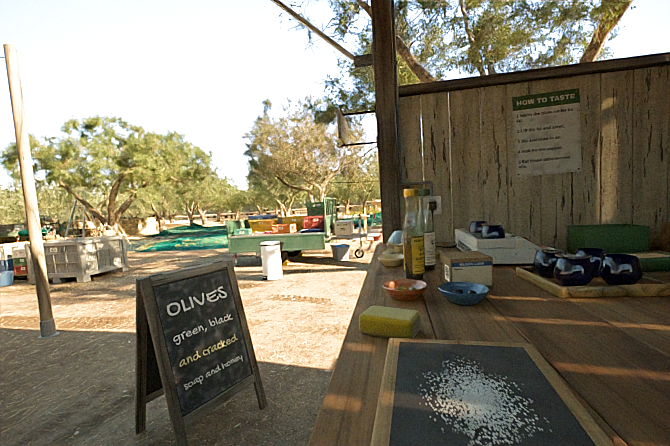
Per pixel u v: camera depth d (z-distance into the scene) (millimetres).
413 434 252
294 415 1685
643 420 268
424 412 277
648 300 548
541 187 1415
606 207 1377
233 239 6120
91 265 5806
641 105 1322
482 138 1440
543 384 307
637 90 1320
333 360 2254
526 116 1399
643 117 1325
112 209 12087
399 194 1528
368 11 4130
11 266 6249
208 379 1552
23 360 2571
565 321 481
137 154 10781
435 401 290
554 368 358
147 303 1414
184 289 1569
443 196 1491
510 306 560
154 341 1399
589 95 1353
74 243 5578
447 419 266
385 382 328
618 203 1368
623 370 343
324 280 4682
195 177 13192
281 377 2069
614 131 1347
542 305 555
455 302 582
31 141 10633
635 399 295
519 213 1441
